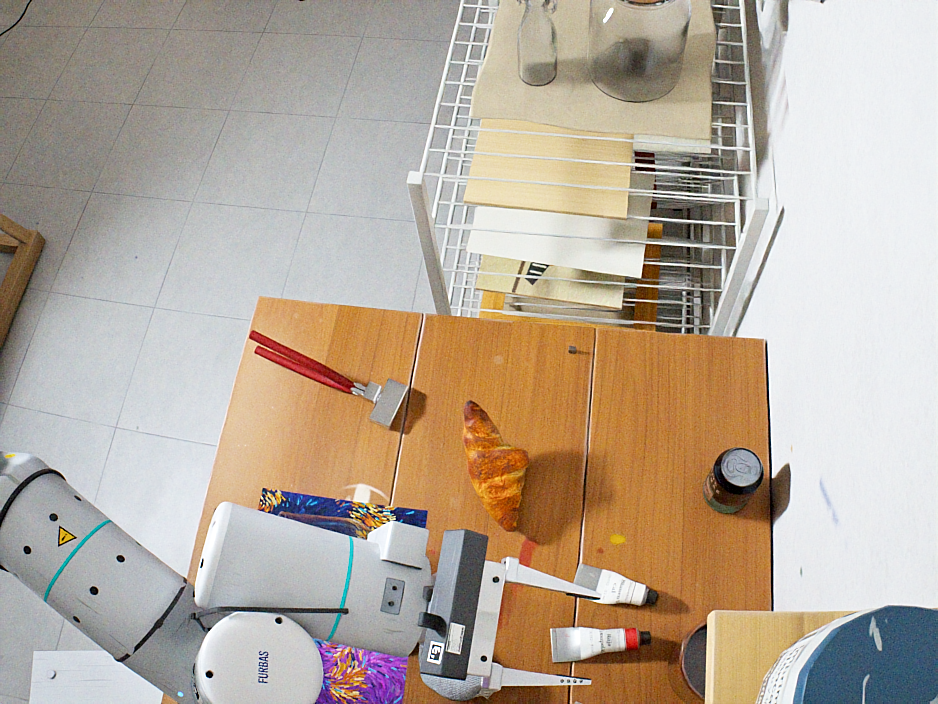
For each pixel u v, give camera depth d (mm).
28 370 1856
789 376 999
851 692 352
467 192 1276
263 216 2174
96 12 2632
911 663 360
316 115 2388
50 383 1842
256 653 577
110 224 2131
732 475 924
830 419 811
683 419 1069
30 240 2014
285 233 2146
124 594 630
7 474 639
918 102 649
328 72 2490
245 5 2660
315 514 967
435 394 1074
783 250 1097
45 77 2447
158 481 1728
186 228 2138
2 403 1795
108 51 2521
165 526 1667
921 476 568
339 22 2621
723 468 929
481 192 1277
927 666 358
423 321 1137
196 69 2482
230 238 2128
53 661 1442
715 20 1709
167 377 1883
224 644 570
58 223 2122
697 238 2024
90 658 1457
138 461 1751
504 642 891
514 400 1075
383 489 994
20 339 1904
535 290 1465
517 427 1053
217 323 1979
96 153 2273
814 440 859
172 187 2215
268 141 2325
